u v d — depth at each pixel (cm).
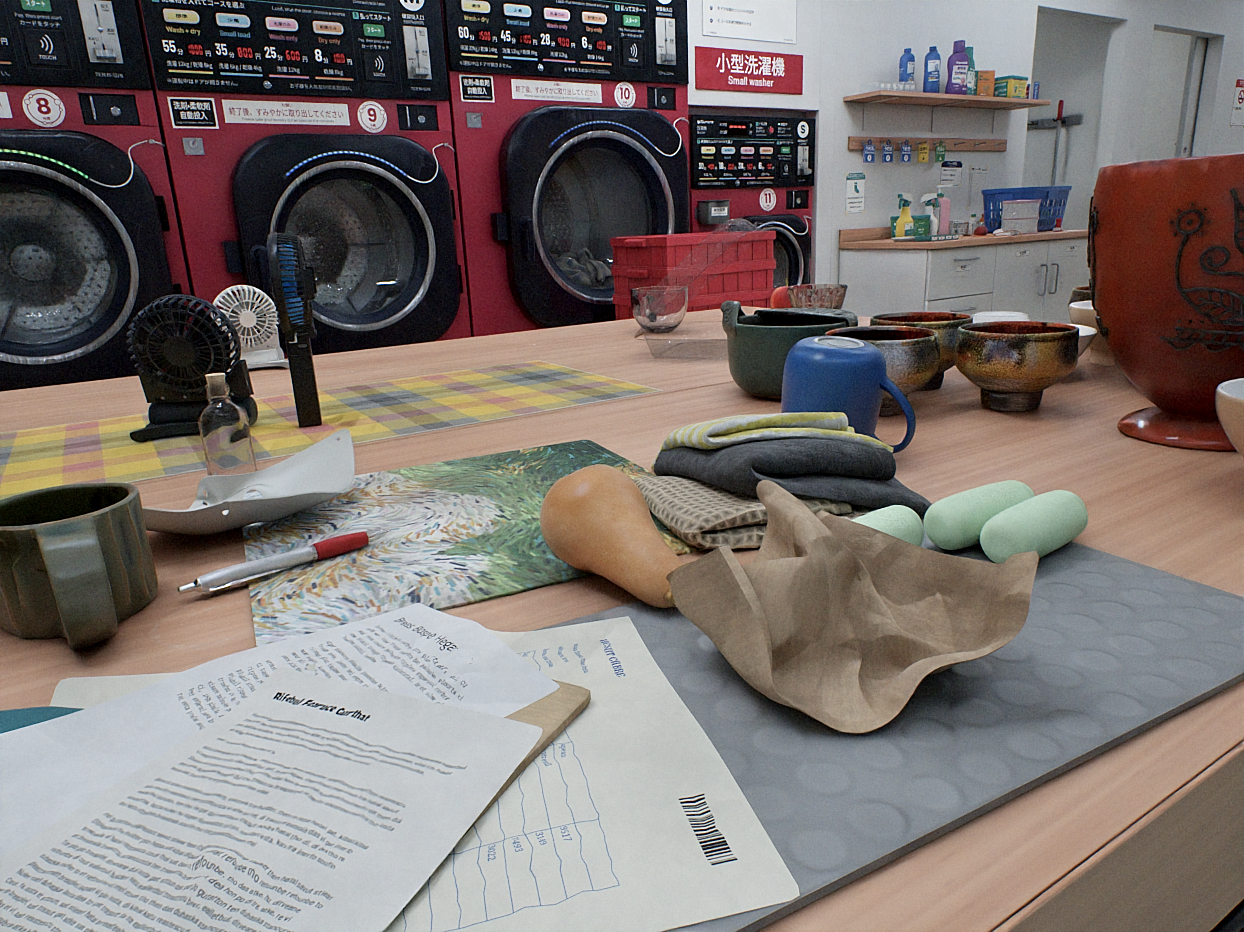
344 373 133.0
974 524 51.3
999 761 32.7
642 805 31.0
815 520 40.5
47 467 83.9
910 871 28.0
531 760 33.8
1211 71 563.9
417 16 276.1
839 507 57.4
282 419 101.0
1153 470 68.2
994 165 456.9
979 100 406.8
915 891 27.2
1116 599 45.5
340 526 62.9
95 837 30.5
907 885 27.5
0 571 46.1
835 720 35.1
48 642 47.0
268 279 259.8
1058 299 424.5
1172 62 664.4
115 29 233.7
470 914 26.9
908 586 43.3
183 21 241.6
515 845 29.5
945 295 376.2
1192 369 70.7
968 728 34.8
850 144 395.0
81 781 34.0
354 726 36.3
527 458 79.0
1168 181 66.7
